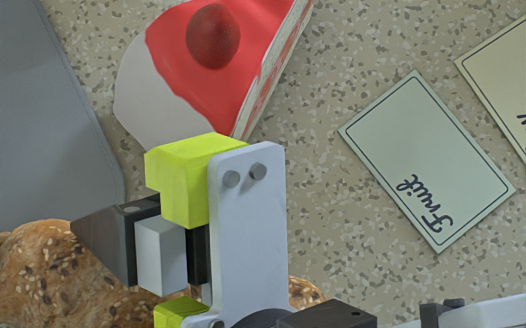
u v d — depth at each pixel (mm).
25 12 691
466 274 672
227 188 456
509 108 685
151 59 634
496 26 695
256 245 470
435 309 344
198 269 484
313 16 696
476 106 687
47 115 681
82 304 532
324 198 679
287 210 677
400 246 674
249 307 474
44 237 539
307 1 662
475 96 688
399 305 669
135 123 666
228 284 466
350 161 682
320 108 687
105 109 687
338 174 681
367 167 680
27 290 535
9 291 536
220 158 454
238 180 456
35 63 686
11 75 685
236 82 621
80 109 682
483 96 687
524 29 693
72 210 673
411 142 682
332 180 680
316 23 695
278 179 470
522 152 681
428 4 697
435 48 693
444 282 671
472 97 688
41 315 537
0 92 683
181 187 455
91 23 695
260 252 472
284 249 478
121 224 480
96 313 530
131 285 486
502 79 688
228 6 628
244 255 467
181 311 468
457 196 677
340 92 689
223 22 593
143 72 642
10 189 674
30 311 539
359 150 681
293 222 676
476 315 342
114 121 686
